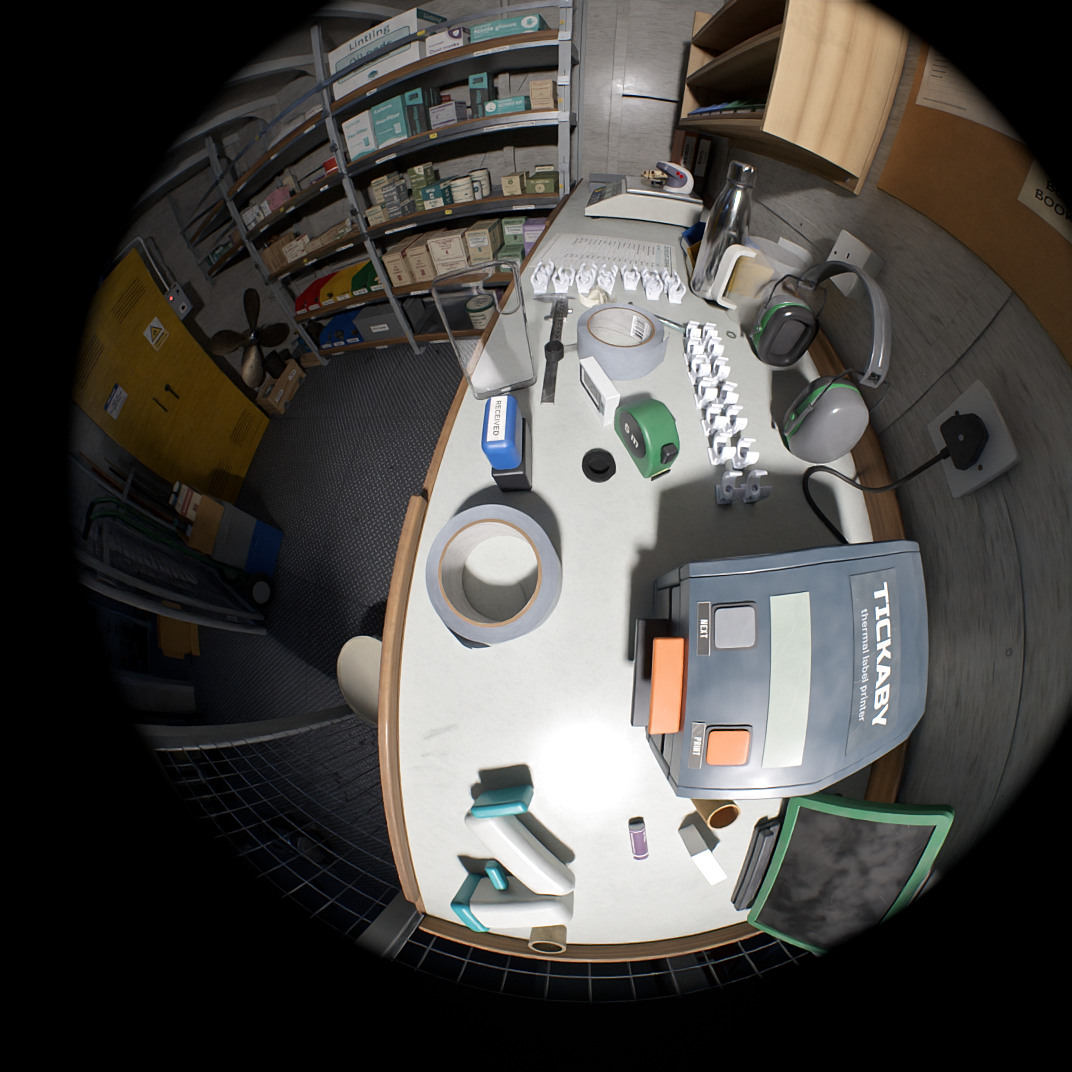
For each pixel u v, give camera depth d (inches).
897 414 9.98
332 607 35.74
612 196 23.67
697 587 6.02
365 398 56.76
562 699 7.98
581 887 3.48
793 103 5.16
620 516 11.09
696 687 4.98
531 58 14.49
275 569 36.25
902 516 9.51
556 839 4.99
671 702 5.11
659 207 23.99
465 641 7.54
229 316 35.03
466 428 12.61
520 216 41.69
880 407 11.18
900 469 9.90
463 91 20.89
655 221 25.68
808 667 4.15
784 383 15.01
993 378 4.12
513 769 6.53
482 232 39.14
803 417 10.61
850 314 12.76
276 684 25.04
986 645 3.02
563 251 21.21
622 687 8.26
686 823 5.37
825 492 11.87
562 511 11.09
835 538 10.81
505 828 4.37
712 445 12.72
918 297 7.34
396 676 7.49
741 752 3.77
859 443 12.32
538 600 7.94
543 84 16.94
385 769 5.17
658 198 23.09
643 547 10.58
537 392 13.66
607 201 23.88
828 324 15.07
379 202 31.70
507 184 31.72
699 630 5.54
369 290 47.04
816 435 10.16
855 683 3.67
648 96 23.64
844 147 6.20
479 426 12.68
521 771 6.51
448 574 8.58
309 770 17.60
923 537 7.99
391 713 6.58
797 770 3.05
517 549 10.34
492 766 6.49
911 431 9.18
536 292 17.72
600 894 3.23
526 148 34.68
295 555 38.65
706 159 28.68
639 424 10.15
